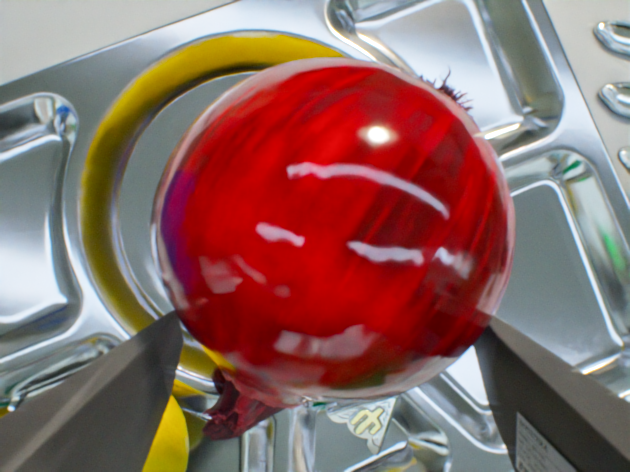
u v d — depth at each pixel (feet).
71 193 0.791
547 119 0.874
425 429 0.832
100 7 0.884
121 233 0.856
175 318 0.373
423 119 0.251
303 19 0.833
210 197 0.250
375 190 0.231
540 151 0.849
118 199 0.856
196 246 0.254
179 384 0.787
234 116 0.264
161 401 0.344
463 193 0.248
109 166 0.833
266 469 0.798
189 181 0.264
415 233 0.234
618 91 0.941
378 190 0.231
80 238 0.789
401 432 0.866
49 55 0.871
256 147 0.245
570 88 0.859
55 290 0.845
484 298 0.274
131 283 0.839
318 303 0.234
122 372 0.292
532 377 0.278
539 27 0.861
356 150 0.234
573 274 0.904
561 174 0.891
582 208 0.886
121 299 0.810
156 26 0.890
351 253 0.229
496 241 0.268
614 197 0.853
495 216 0.266
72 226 0.789
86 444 0.260
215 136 0.264
